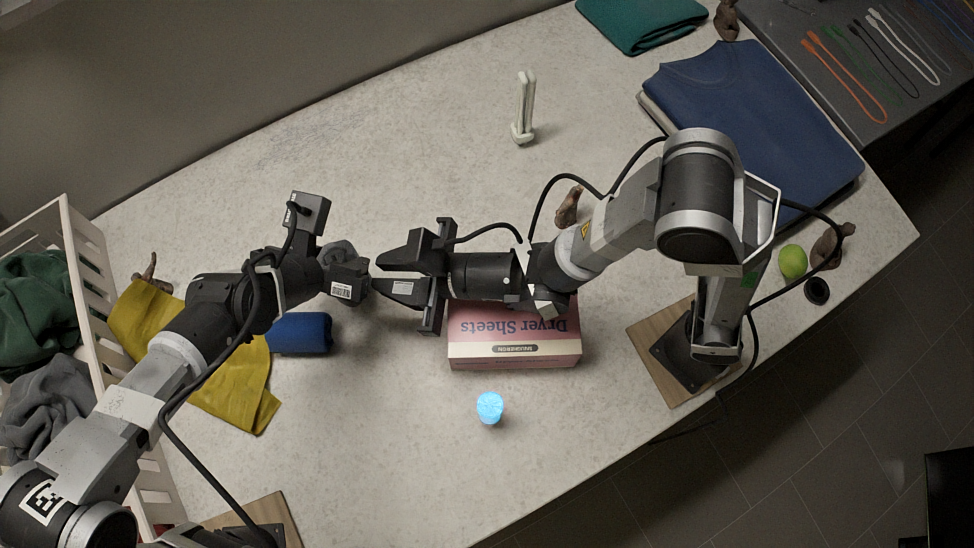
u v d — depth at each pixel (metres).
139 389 0.376
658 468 1.472
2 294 0.651
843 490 1.432
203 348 0.424
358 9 0.824
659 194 0.448
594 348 0.782
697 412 1.530
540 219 0.857
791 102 0.887
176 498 0.680
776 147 0.854
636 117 0.935
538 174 0.888
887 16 1.088
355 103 0.940
